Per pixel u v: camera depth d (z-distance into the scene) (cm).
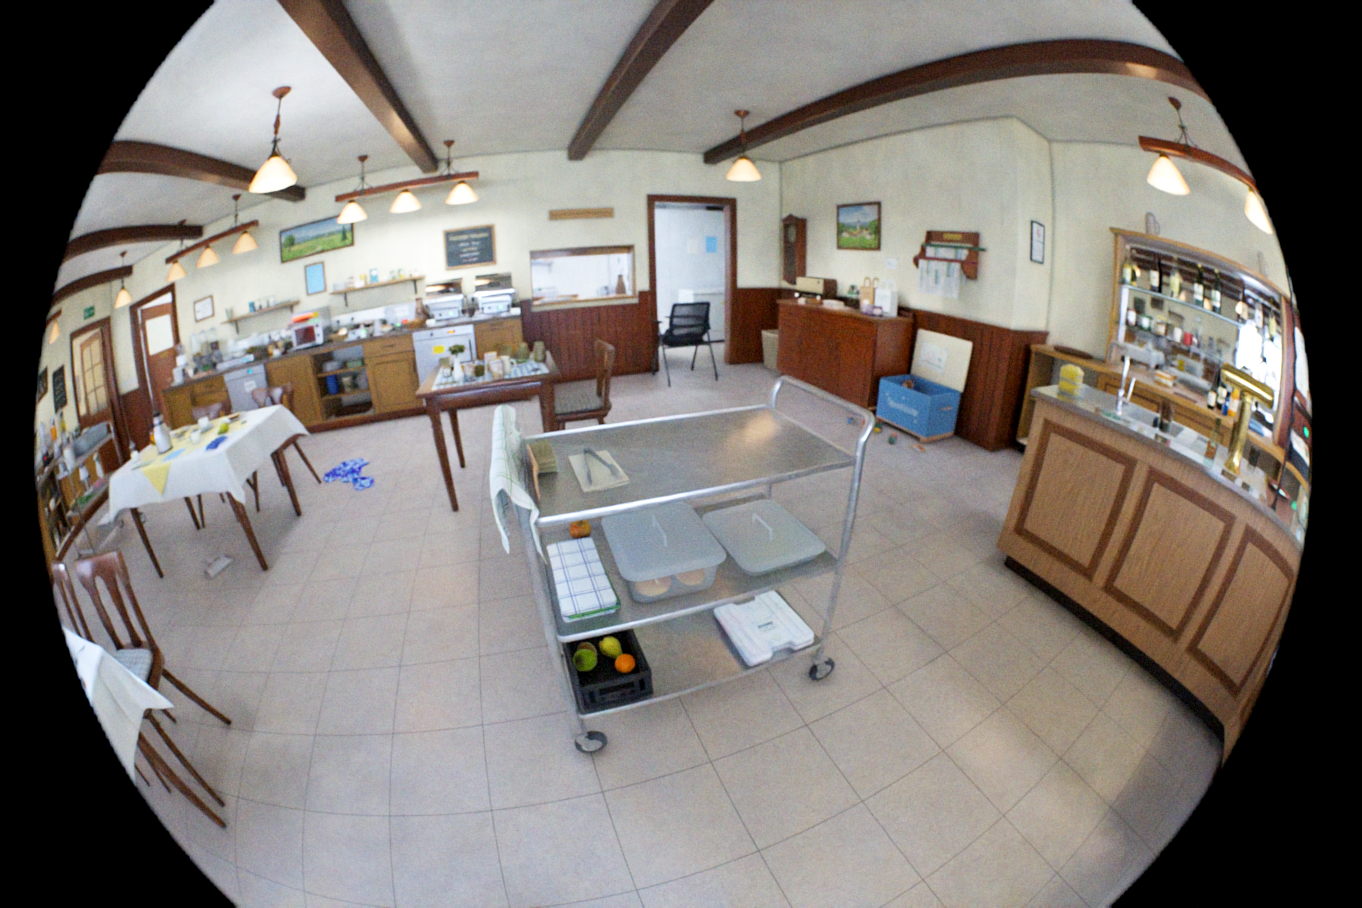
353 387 417.8
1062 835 60.8
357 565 199.8
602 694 111.4
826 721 125.9
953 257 308.7
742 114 324.6
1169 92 63.0
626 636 139.9
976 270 297.7
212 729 85.7
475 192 418.9
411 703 128.3
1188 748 53.2
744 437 124.3
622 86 239.0
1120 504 122.1
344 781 92.0
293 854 58.2
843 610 174.9
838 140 389.2
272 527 225.2
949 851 73.5
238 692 108.3
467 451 340.5
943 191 307.1
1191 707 69.1
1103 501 129.9
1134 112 115.8
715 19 168.6
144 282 268.3
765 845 88.1
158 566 151.2
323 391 390.6
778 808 98.8
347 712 118.1
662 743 122.4
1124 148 169.6
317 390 385.7
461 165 401.9
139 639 65.3
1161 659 92.4
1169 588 95.4
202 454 148.0
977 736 107.8
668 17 150.0
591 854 86.4
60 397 128.6
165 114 66.5
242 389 339.1
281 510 246.1
